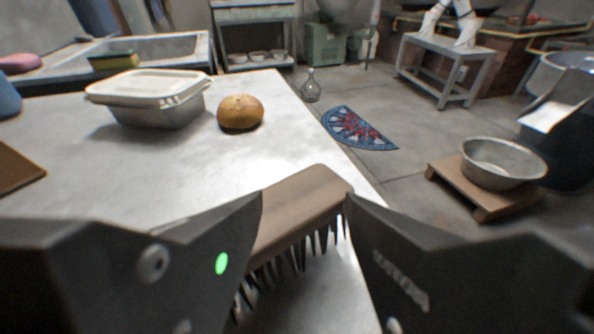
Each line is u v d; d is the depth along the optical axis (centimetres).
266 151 27.5
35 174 24.2
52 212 20.8
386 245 6.2
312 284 15.2
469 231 108.2
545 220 111.8
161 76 36.0
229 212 6.8
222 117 30.7
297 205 13.0
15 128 34.2
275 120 33.7
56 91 50.0
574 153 111.5
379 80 277.4
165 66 53.4
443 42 209.2
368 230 7.3
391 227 5.9
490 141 126.0
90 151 28.6
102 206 21.2
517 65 210.0
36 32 63.8
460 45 185.7
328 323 13.4
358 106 221.1
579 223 109.9
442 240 5.1
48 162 27.0
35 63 52.6
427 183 134.6
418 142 168.9
